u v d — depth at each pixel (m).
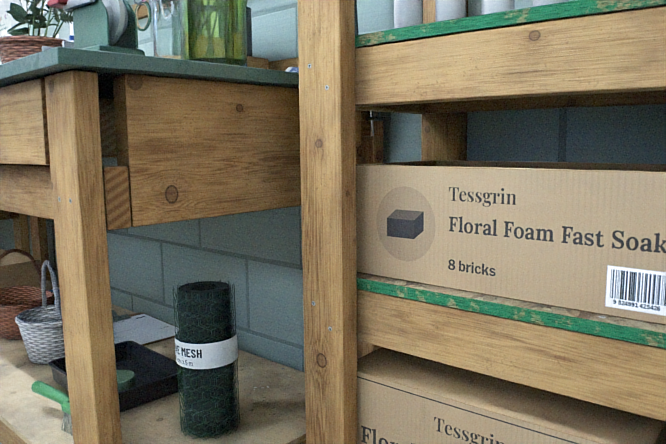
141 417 1.211
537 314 0.731
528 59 0.706
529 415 0.783
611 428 0.739
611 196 0.684
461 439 0.836
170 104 0.854
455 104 1.087
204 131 0.904
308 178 0.918
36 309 1.603
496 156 1.130
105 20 0.814
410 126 1.254
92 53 0.727
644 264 0.667
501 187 0.777
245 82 0.954
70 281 0.804
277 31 1.491
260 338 1.667
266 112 0.999
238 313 1.722
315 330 0.944
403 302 0.871
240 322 1.720
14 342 1.678
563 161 1.046
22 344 1.661
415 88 0.818
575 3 0.659
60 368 1.413
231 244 1.710
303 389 1.350
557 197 0.728
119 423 0.828
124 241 2.130
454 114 1.135
